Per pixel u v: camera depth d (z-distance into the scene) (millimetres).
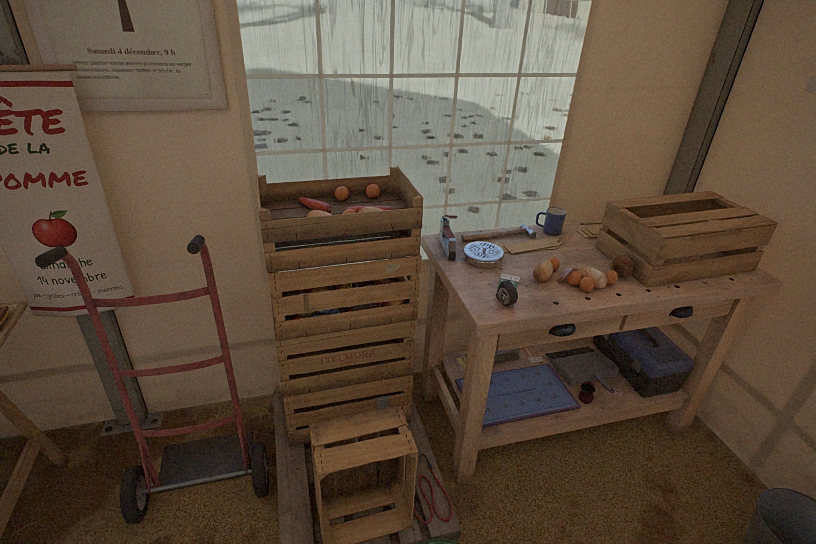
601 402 2062
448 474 2016
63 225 1613
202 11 1474
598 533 1827
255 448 1853
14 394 1990
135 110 1563
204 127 1662
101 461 2002
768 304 1942
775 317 1920
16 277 1682
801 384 1848
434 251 1862
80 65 1463
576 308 1579
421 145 1901
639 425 2280
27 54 1428
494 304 1579
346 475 1712
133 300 1441
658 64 1992
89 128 1571
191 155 1698
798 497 1723
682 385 2152
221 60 1572
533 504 1917
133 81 1520
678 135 2193
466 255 1793
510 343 1645
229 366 1671
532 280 1713
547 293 1647
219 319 1562
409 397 1980
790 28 1754
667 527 1859
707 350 2003
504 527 1832
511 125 1955
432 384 2292
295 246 1651
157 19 1454
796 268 1821
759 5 1836
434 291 2007
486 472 2032
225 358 1648
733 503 1956
